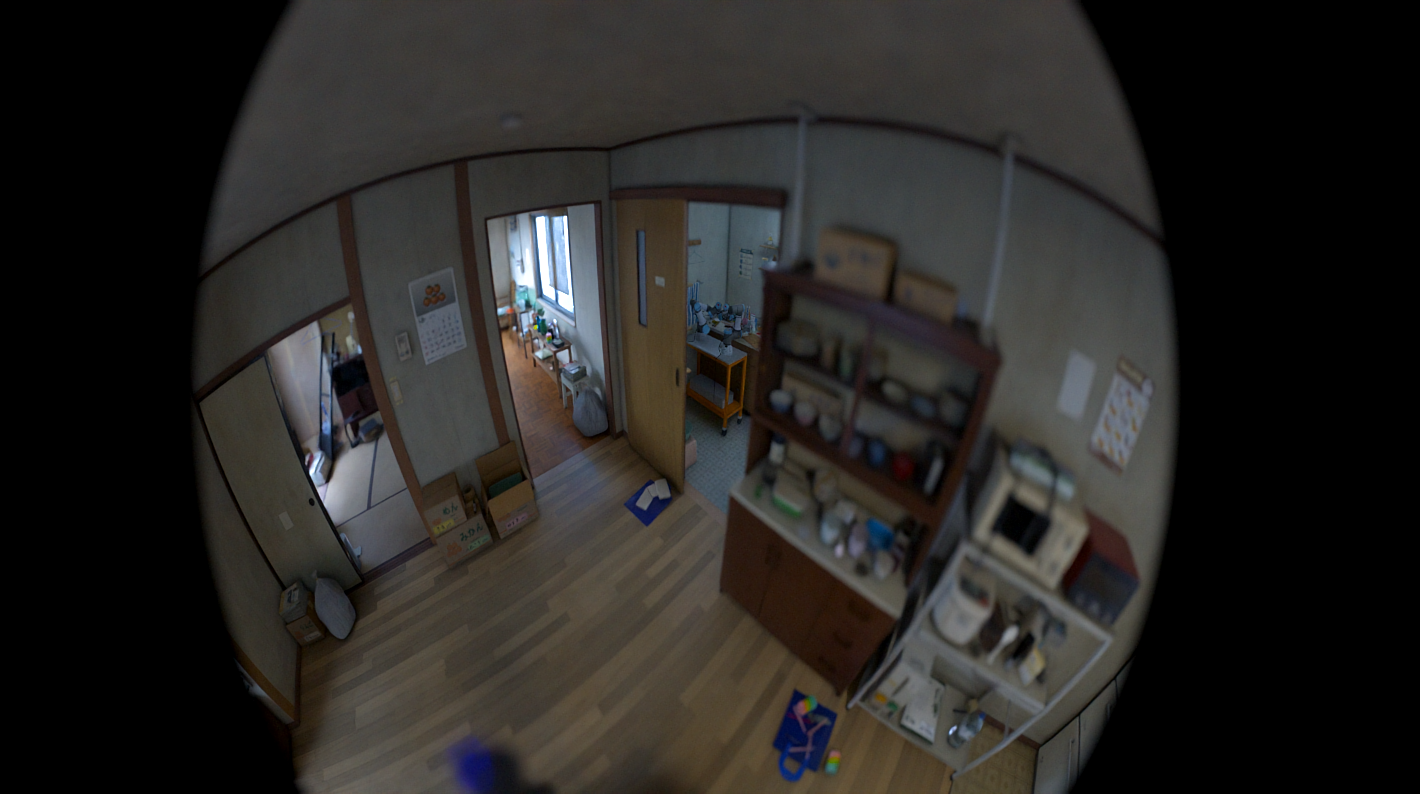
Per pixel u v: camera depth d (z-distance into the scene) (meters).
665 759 1.255
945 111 0.651
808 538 1.422
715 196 1.731
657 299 2.398
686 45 0.690
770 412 1.577
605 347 3.081
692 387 3.862
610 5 0.477
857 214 1.229
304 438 2.692
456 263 1.834
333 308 1.188
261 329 0.735
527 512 2.461
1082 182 0.392
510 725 1.260
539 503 2.678
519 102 0.969
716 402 3.595
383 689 1.088
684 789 1.129
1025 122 0.403
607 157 2.450
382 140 0.740
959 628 0.825
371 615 1.438
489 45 0.505
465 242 1.832
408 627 1.507
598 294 2.931
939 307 0.877
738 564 1.822
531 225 4.440
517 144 1.709
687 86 1.028
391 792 0.638
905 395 1.141
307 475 1.161
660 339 2.497
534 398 4.087
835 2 0.394
